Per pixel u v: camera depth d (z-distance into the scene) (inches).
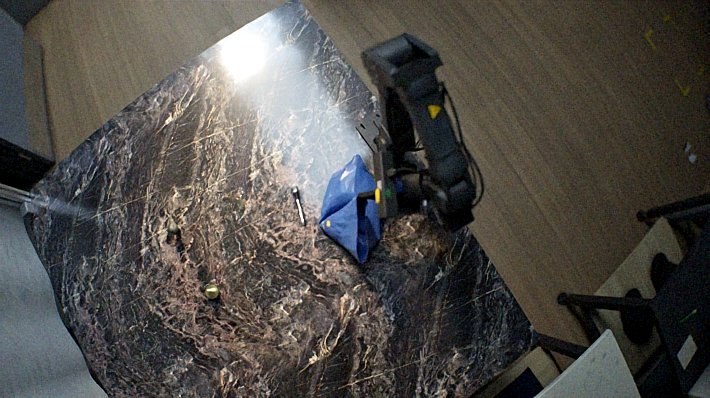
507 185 70.53
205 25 77.43
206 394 34.14
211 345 35.31
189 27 77.39
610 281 58.70
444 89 23.83
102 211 37.95
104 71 75.46
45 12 80.24
